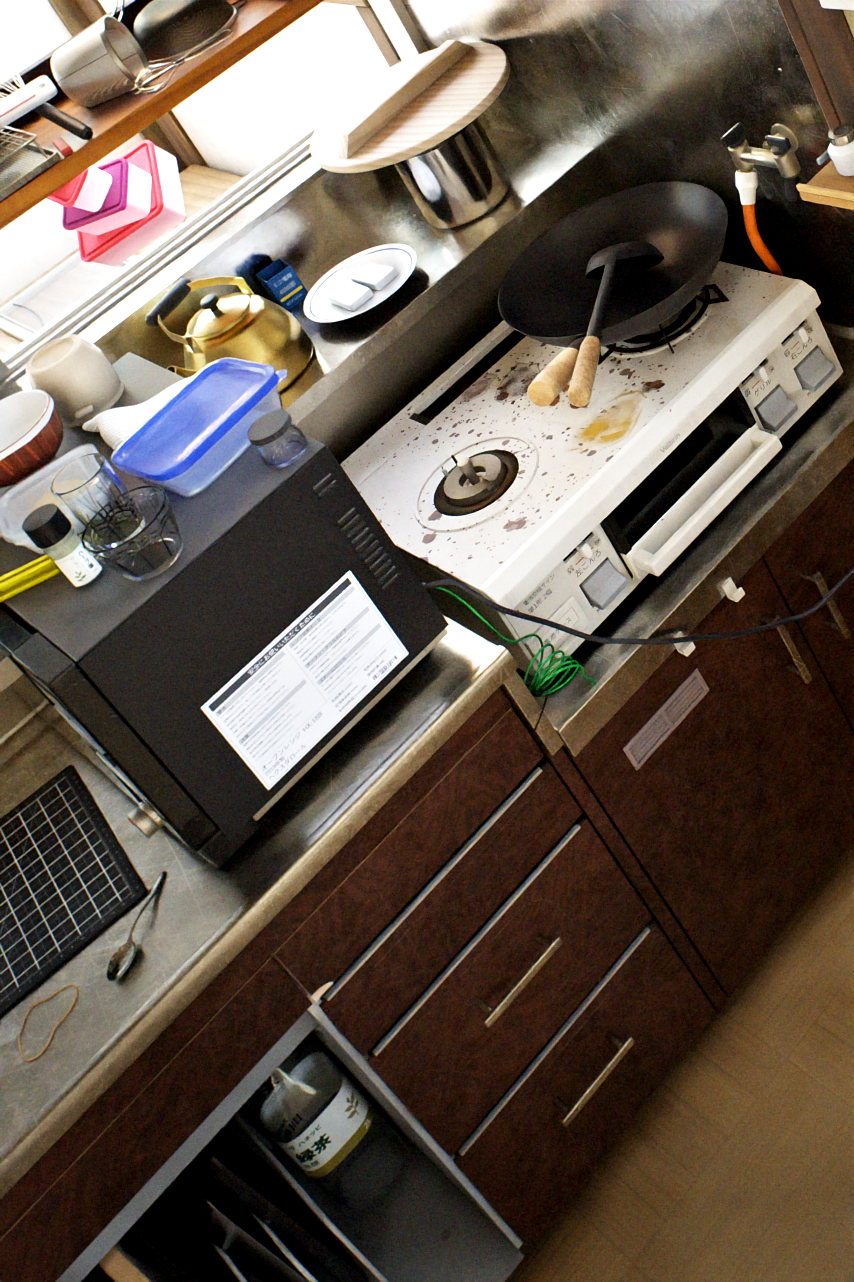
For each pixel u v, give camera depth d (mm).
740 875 2396
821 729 2458
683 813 2298
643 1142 2397
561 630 2126
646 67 2450
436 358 2590
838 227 2378
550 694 2192
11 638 1824
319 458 1884
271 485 1861
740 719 2341
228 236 2647
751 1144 2334
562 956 2195
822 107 2211
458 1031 2100
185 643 1816
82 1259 1866
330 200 2747
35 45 3907
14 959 1920
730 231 2592
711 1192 2304
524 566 2120
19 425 2116
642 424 2252
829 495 2383
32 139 2236
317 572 1908
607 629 2248
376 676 1985
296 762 1934
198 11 2406
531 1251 2338
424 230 2712
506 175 2705
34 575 1885
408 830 1995
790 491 2305
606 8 2420
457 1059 2107
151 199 3315
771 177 2413
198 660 1830
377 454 2441
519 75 2728
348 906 1958
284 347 2466
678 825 2295
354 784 1934
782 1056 2417
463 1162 2143
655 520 2250
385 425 2495
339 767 1966
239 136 3819
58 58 2336
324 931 1942
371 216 2802
